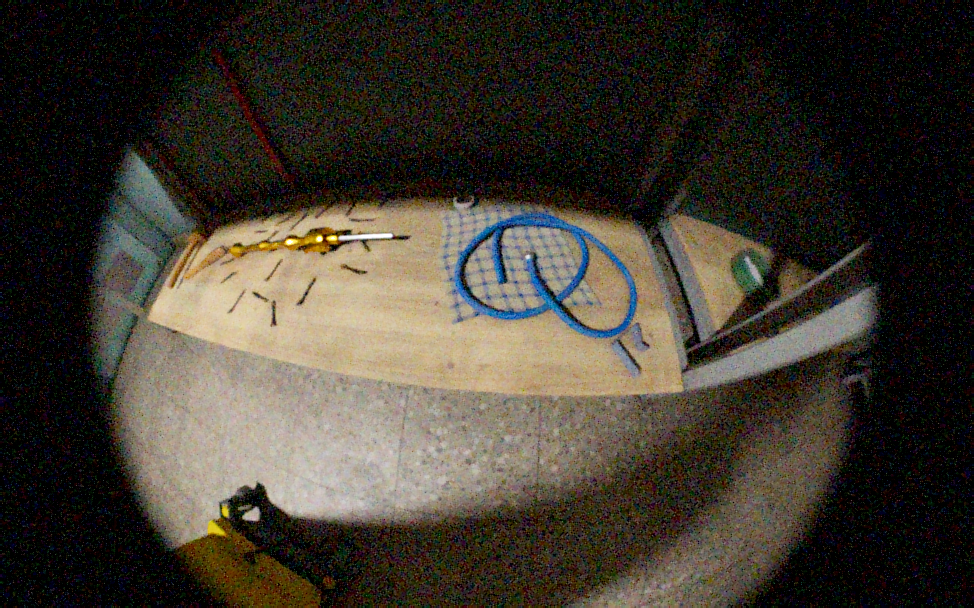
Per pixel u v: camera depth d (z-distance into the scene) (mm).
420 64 331
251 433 409
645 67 270
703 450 401
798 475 288
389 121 457
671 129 332
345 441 430
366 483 392
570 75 333
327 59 281
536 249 464
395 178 627
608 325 389
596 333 367
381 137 497
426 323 389
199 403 419
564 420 462
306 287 424
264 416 435
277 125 401
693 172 405
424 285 423
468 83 375
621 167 521
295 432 427
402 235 484
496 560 325
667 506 351
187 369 463
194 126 286
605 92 350
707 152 344
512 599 277
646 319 395
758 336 264
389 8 207
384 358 360
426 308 402
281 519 321
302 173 571
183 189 477
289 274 442
